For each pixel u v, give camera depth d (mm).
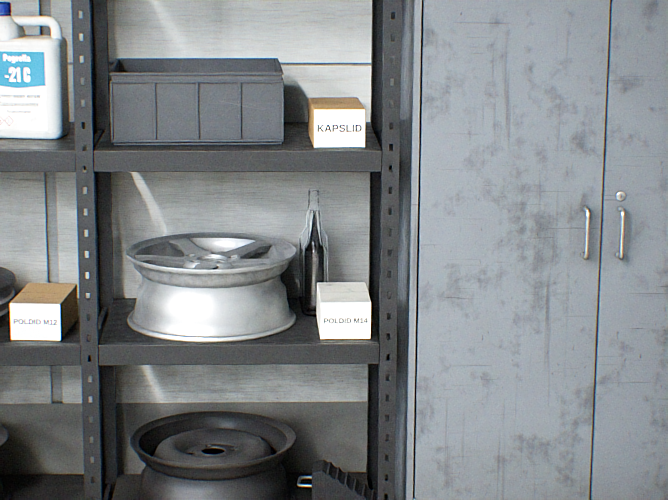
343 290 4187
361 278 4528
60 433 4588
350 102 4080
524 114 3973
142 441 4364
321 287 4215
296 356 4056
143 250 4285
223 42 4375
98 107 4352
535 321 4085
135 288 4509
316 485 4303
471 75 3948
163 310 4096
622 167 4010
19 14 4338
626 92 3971
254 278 4077
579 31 3935
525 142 3988
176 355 4044
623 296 4080
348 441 4627
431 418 4128
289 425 4610
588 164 4006
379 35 4340
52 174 4444
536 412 4136
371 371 4537
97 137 4213
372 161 3960
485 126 3976
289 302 4429
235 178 4454
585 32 3937
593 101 3973
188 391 4577
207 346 4042
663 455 4174
